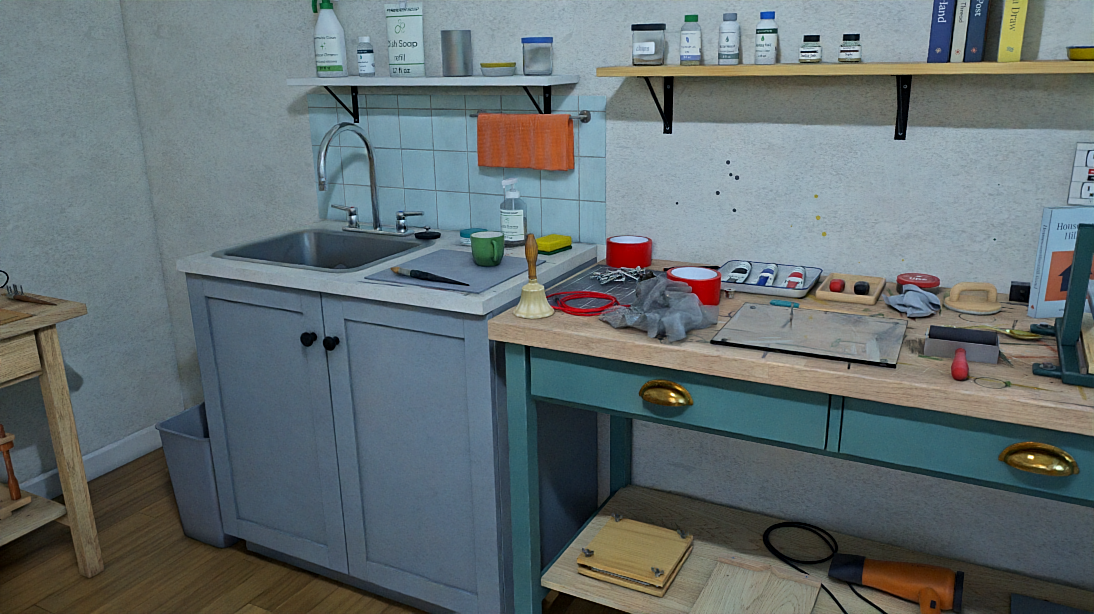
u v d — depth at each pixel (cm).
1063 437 123.0
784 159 187.8
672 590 181.0
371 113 238.0
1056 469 122.4
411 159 235.7
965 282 162.6
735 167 193.5
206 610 216.1
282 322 201.3
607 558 185.5
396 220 229.2
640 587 179.9
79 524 225.7
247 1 248.8
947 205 174.8
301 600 219.3
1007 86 164.2
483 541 188.3
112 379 288.2
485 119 214.7
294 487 215.5
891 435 134.8
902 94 172.9
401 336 184.7
